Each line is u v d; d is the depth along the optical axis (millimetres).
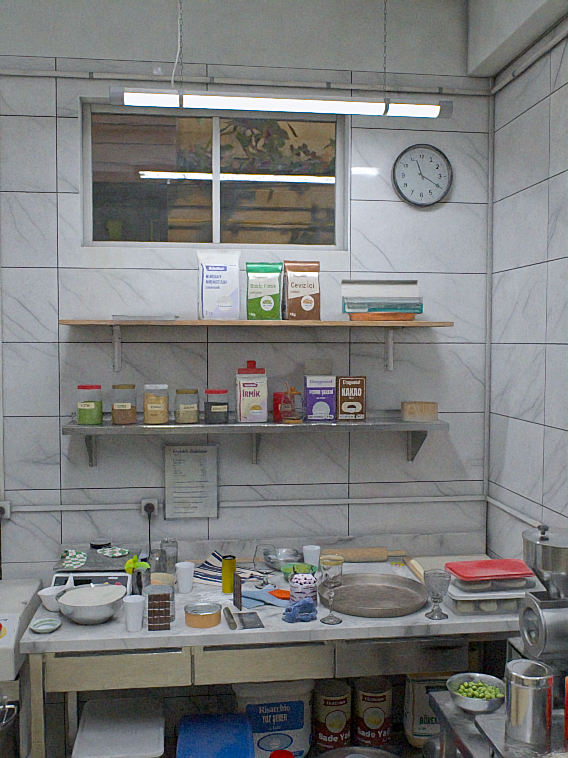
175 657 2421
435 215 3290
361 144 3233
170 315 3172
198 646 2459
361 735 3154
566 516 2677
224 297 2996
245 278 3203
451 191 3293
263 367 3232
